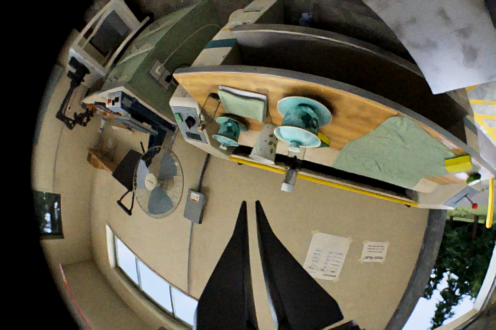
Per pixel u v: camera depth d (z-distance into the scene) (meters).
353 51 0.396
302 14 0.664
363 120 0.304
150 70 0.418
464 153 0.245
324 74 0.526
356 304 0.791
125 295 0.603
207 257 0.809
